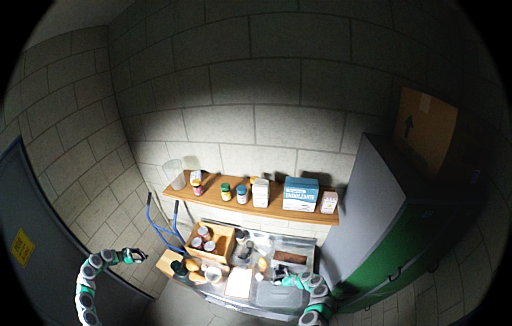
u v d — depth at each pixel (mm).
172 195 811
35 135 257
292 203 674
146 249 1265
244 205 738
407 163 387
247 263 1001
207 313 1246
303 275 648
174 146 935
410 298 463
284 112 666
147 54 626
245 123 741
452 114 176
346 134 638
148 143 989
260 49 539
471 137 154
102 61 616
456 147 196
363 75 482
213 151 878
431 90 371
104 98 749
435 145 264
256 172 880
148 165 1123
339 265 631
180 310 1231
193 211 1275
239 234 1092
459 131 172
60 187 483
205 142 860
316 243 1105
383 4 258
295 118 668
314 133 680
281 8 417
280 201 747
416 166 358
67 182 542
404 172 350
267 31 489
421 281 447
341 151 688
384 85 469
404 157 419
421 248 343
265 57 555
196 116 783
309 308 430
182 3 443
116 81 762
